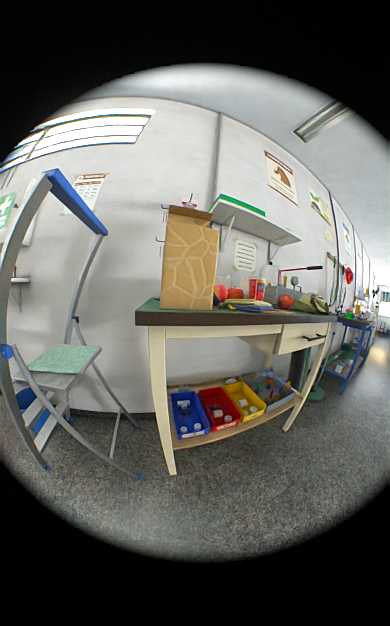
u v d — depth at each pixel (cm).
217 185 64.4
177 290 26.8
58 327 49.2
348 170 57.7
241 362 92.9
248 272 81.9
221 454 54.1
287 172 80.2
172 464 35.9
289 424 63.9
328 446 42.7
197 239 26.1
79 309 53.1
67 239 43.6
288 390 65.4
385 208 65.7
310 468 33.2
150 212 56.7
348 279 136.1
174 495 27.5
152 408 76.0
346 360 111.3
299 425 68.5
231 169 64.3
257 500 23.8
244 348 91.3
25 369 15.4
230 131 54.4
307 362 96.0
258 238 80.4
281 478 33.1
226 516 17.6
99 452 25.3
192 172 57.6
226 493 29.7
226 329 31.3
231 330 31.8
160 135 42.3
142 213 55.4
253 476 37.9
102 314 58.2
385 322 367.9
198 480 37.2
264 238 80.5
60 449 27.7
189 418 50.6
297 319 37.1
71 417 51.1
